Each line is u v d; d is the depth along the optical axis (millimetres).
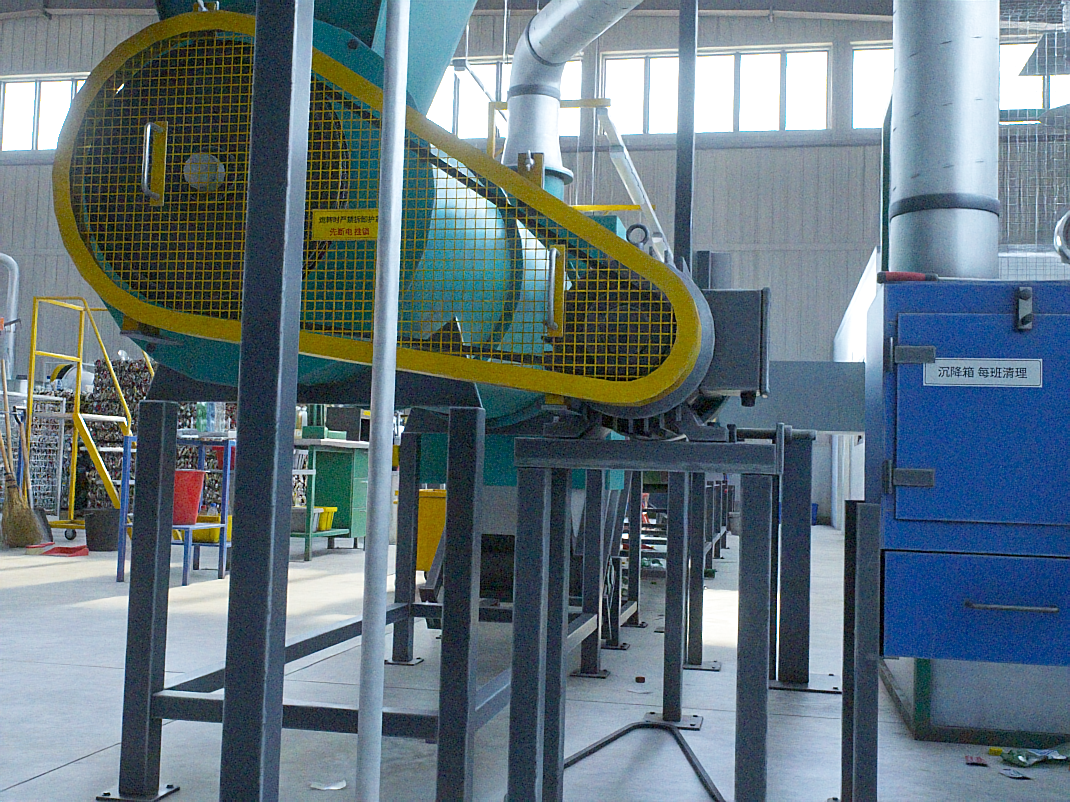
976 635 2075
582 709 3388
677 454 1894
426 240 2029
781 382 3919
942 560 2095
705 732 3136
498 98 19215
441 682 2253
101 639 4407
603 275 1836
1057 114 3783
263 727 1269
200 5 2006
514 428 4077
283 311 1299
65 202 1951
